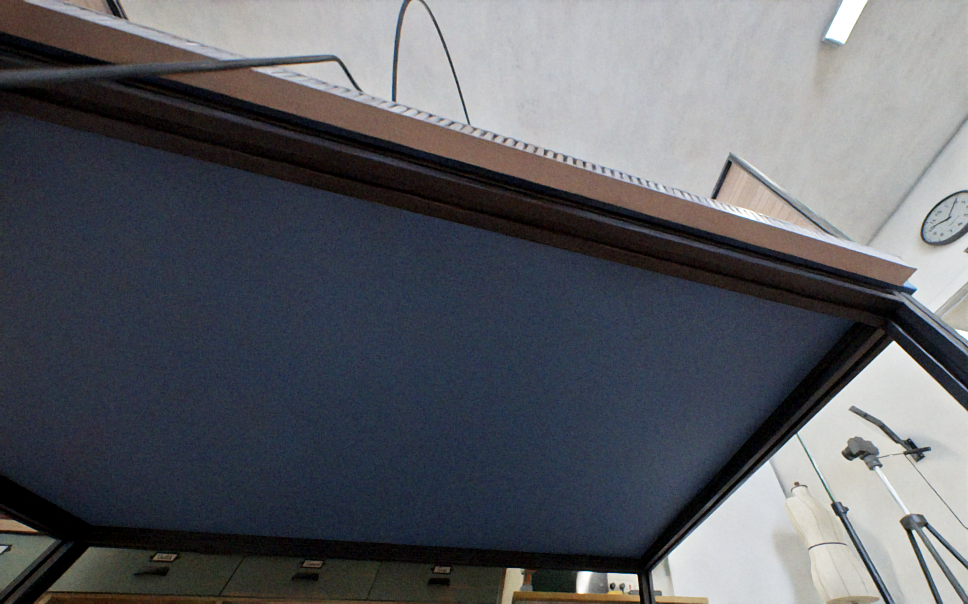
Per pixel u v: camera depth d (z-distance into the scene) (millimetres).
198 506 996
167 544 1068
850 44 1818
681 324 606
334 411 732
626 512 1120
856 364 632
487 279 533
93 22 323
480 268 521
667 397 738
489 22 1716
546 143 2076
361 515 1070
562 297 560
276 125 379
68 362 617
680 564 2301
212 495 956
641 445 859
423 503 1030
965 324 3151
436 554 1251
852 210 2411
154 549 1083
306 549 1151
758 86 1925
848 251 506
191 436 774
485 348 628
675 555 2335
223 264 503
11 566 1046
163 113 346
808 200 2355
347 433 786
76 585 1053
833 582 1911
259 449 816
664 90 1923
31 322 558
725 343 639
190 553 1171
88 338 583
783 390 735
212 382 663
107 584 1071
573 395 723
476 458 874
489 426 786
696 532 2495
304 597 1168
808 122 2048
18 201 437
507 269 523
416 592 1255
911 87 1951
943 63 1884
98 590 1057
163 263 499
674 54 1821
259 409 720
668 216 463
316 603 1182
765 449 808
